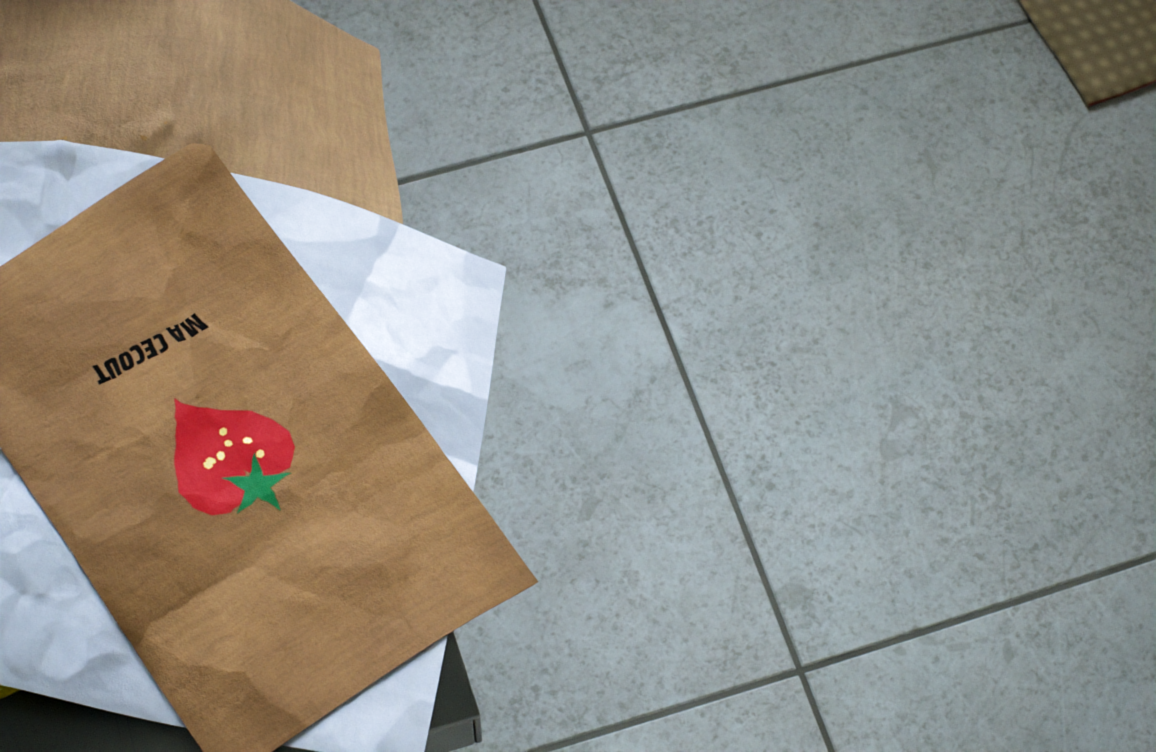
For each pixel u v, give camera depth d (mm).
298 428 876
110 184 922
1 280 900
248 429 874
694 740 1297
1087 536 1362
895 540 1359
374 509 863
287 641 834
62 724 824
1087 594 1343
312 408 882
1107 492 1376
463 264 949
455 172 1484
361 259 925
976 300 1442
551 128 1502
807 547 1356
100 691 821
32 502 844
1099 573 1351
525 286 1442
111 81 939
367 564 850
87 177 922
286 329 898
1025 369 1418
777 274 1449
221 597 839
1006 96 1520
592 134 1501
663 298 1439
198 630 833
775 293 1442
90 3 963
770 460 1385
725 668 1318
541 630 1329
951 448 1390
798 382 1411
